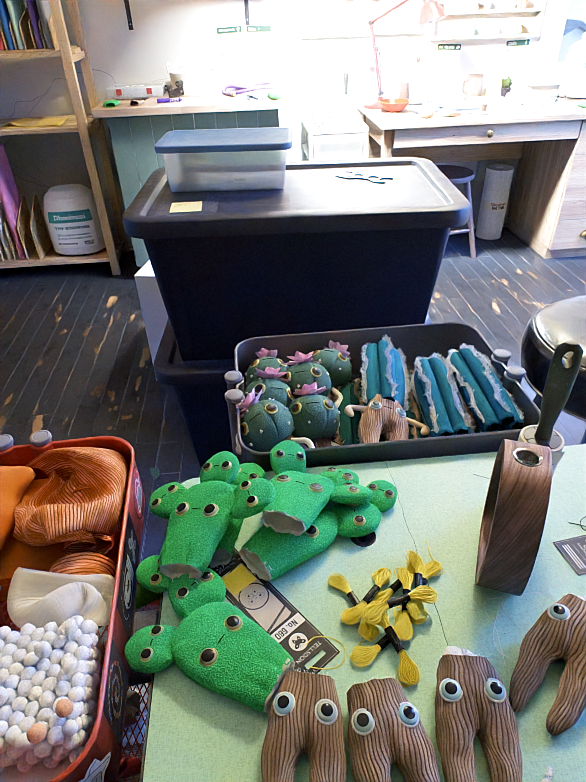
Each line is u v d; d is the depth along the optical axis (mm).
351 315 1465
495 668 503
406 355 1010
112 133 2580
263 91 2649
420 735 435
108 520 635
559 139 2840
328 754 428
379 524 643
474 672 465
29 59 2797
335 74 2960
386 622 527
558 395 557
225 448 1738
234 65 2893
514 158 3238
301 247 1328
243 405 788
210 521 585
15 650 502
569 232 2963
